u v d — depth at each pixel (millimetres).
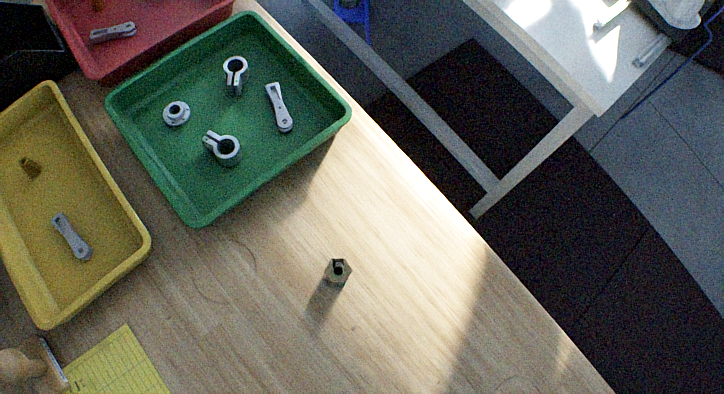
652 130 1635
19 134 421
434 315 409
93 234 396
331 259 391
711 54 1863
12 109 398
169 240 406
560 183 1466
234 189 428
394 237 431
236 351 379
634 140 1602
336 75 1538
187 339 377
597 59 769
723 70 1836
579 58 763
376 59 1313
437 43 1642
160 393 357
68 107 405
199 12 500
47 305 361
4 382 279
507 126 1520
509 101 1560
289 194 435
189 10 500
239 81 450
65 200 404
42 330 361
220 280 399
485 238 1365
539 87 1627
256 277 404
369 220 435
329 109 461
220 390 366
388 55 1594
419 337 401
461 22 1697
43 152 418
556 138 890
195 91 461
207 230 414
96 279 382
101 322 372
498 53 1662
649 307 1343
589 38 787
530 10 791
